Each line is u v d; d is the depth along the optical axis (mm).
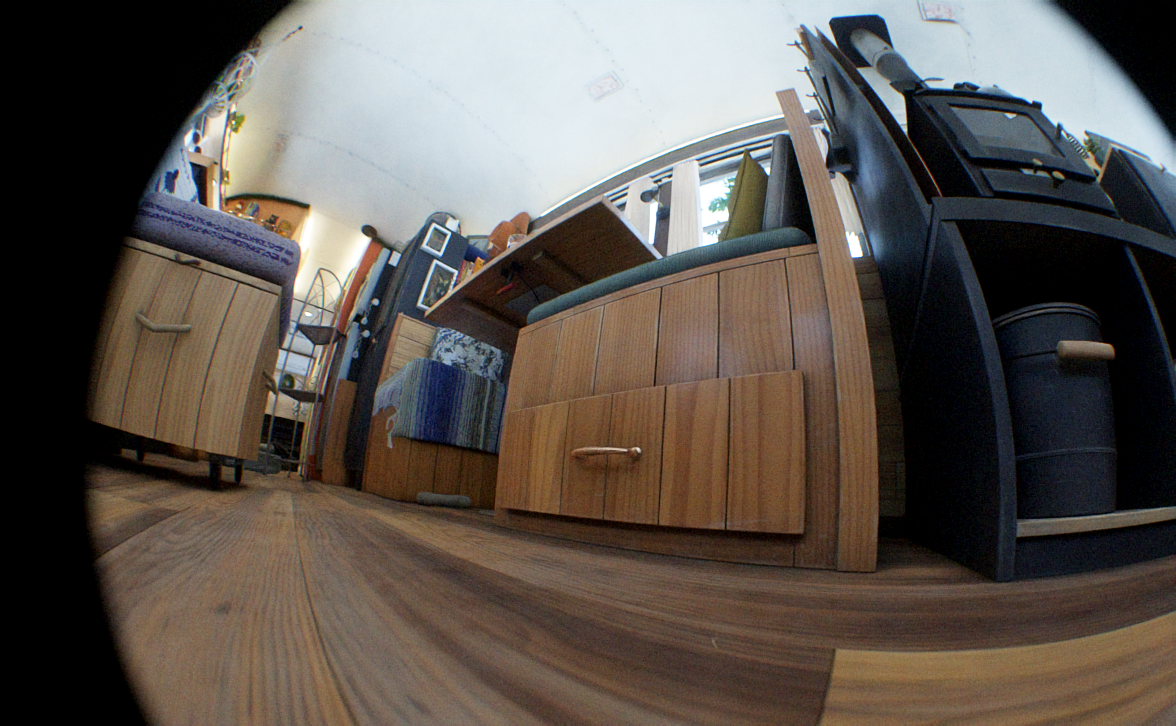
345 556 186
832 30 578
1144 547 111
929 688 83
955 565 302
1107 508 174
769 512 362
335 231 1558
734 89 970
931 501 468
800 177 539
